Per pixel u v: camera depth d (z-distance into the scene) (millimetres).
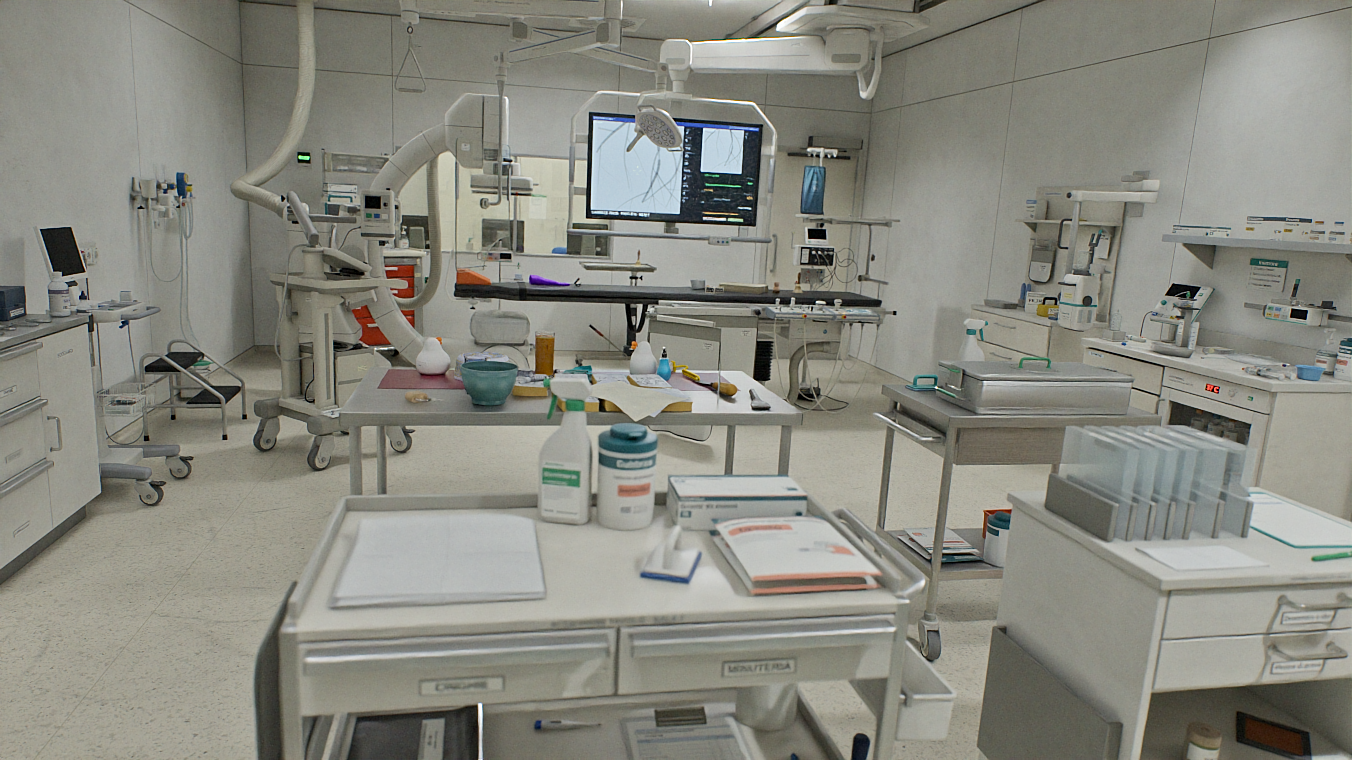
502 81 5016
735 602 1294
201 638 2873
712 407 2579
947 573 2953
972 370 2917
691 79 8191
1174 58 4801
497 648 1183
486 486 4530
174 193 5852
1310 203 3999
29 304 4013
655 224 8401
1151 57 4968
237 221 7327
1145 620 1525
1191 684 1547
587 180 6431
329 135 7665
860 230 8832
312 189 7726
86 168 4568
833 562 1358
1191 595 1506
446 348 6056
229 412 5737
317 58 7522
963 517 4432
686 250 8514
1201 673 1546
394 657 1152
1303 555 1620
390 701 1194
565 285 6276
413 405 2416
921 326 7572
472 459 4984
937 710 1444
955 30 7054
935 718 1447
